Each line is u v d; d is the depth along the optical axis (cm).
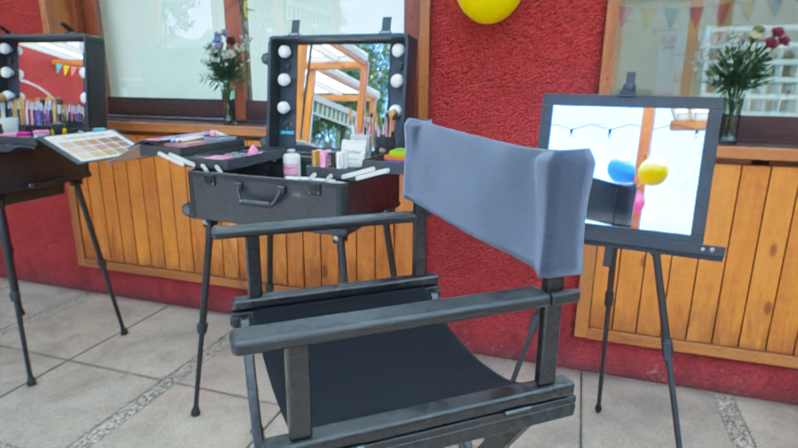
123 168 282.2
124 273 301.9
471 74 217.5
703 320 211.6
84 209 242.4
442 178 107.4
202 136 193.3
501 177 84.0
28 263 323.9
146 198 282.3
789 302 200.7
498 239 89.5
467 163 95.2
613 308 222.3
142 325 271.9
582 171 72.9
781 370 208.5
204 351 247.0
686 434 191.9
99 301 300.3
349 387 95.2
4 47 250.9
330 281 260.0
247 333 64.3
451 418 76.5
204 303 189.1
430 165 112.1
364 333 67.5
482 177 89.8
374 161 154.2
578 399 212.5
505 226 86.9
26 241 319.8
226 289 282.4
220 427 193.2
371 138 187.2
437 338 113.1
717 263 205.0
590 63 203.1
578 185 73.4
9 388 215.9
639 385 222.6
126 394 212.8
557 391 82.6
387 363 104.0
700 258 141.0
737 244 201.3
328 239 254.7
